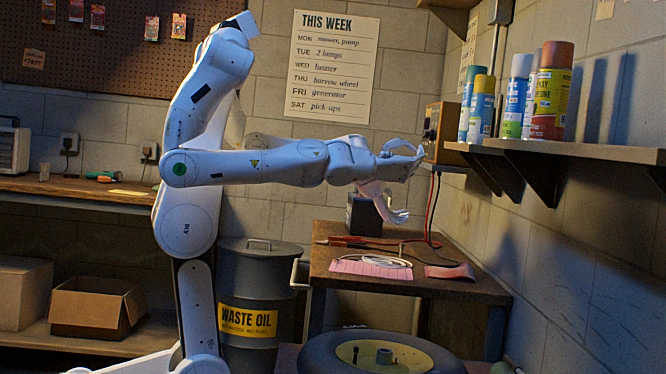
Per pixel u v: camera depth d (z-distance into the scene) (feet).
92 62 10.298
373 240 8.027
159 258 10.694
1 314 9.191
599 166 4.378
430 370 4.559
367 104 10.539
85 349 8.892
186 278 5.447
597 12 4.670
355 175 5.012
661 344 3.410
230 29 4.831
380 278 5.953
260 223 10.686
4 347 10.142
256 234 10.701
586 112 4.686
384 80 10.526
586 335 4.304
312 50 10.436
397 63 10.506
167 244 5.258
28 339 8.996
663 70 3.682
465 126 6.497
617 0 4.372
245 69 4.697
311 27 10.403
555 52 4.247
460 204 8.328
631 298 3.769
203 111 4.668
